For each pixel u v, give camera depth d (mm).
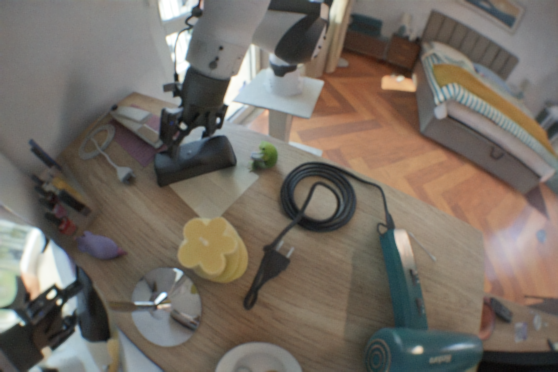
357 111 1757
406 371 114
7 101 194
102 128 424
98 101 463
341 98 1879
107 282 222
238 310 225
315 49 263
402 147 1497
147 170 354
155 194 323
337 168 364
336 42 1862
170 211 305
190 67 243
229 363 174
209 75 237
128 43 460
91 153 375
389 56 2437
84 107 425
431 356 120
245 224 299
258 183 345
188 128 283
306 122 1611
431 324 199
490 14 1248
